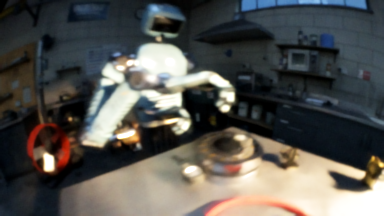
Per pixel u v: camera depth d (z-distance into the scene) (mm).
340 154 1262
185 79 339
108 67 410
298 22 1655
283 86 2137
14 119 514
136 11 2148
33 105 1077
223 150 502
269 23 1965
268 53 2151
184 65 657
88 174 1307
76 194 235
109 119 332
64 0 854
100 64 2044
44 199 643
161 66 571
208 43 2963
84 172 1316
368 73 1187
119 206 252
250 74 1966
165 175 386
